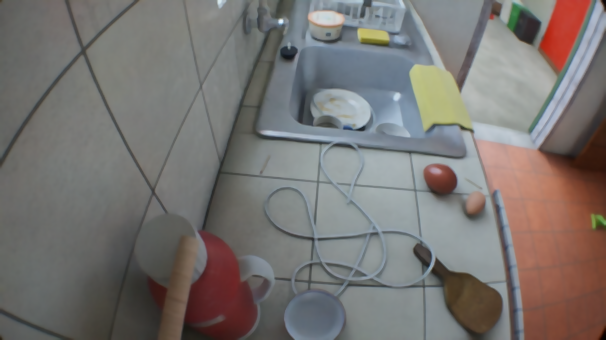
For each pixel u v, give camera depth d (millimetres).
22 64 120
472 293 452
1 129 111
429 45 967
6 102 112
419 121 817
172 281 193
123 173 273
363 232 527
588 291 1171
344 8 925
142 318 305
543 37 2942
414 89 833
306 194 584
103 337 218
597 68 1194
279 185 595
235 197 575
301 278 484
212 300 254
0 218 113
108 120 237
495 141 1947
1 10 85
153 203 343
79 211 203
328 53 929
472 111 2135
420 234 534
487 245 514
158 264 214
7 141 118
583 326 1032
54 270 165
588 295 1154
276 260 502
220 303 261
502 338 395
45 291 150
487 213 559
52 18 136
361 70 962
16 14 100
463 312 431
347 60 940
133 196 295
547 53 2917
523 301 1225
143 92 294
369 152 650
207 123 515
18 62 116
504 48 2971
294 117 828
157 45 304
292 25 990
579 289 1197
